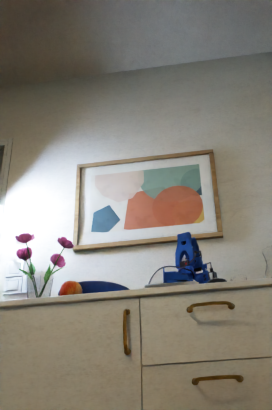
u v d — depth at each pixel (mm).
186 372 1221
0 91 2467
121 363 1255
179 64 2383
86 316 1329
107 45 2264
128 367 1247
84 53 2301
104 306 1336
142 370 1239
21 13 2087
